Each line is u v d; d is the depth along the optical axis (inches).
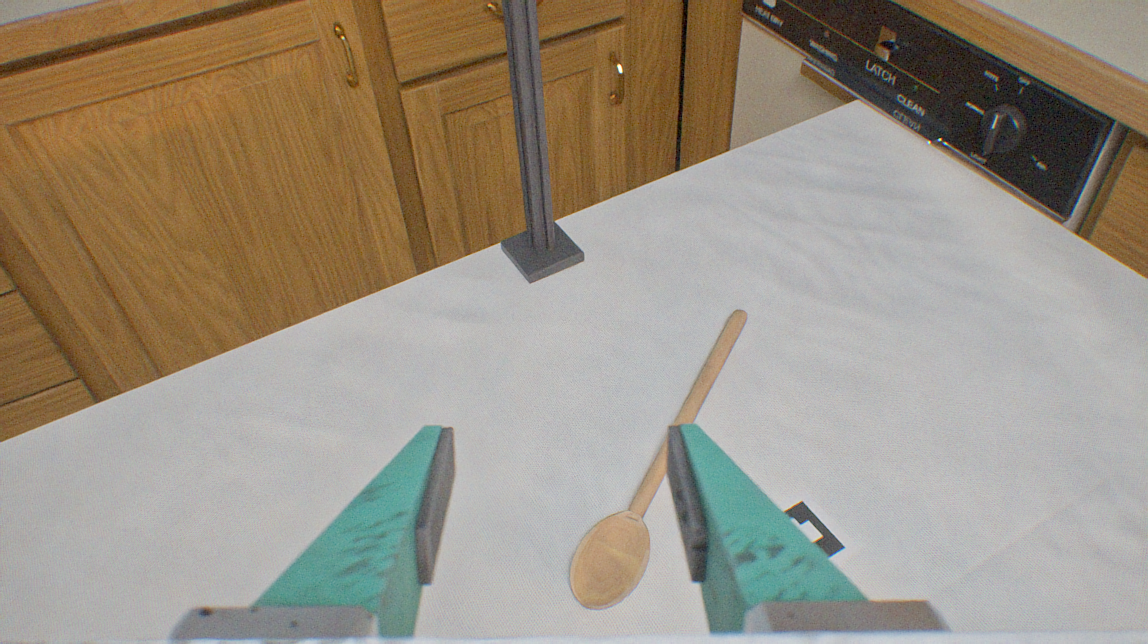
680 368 28.16
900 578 22.67
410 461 5.39
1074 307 29.29
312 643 2.84
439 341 29.52
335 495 25.30
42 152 44.04
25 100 41.91
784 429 26.24
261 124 48.53
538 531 24.15
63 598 23.36
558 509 24.62
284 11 45.20
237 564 23.85
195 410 27.84
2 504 25.61
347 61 48.58
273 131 49.14
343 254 56.86
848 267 31.20
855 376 27.59
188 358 56.07
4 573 23.98
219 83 46.13
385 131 53.49
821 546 23.41
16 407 52.14
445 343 29.44
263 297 55.92
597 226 33.50
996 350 28.09
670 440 5.88
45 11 39.83
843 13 43.91
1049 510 23.88
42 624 22.86
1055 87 34.11
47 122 43.31
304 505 25.11
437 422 27.04
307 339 29.88
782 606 3.62
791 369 27.92
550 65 55.35
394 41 49.19
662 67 61.01
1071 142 35.11
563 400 27.44
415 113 52.77
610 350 28.87
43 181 44.82
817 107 48.71
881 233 32.44
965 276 30.60
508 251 32.03
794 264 31.45
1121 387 26.79
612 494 24.89
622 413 26.96
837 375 27.65
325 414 27.48
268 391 28.27
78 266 48.47
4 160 43.14
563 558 23.53
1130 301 29.37
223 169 49.11
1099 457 25.03
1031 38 34.24
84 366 53.59
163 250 50.45
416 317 30.40
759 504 4.81
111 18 40.62
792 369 27.92
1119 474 24.59
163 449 26.78
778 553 4.29
